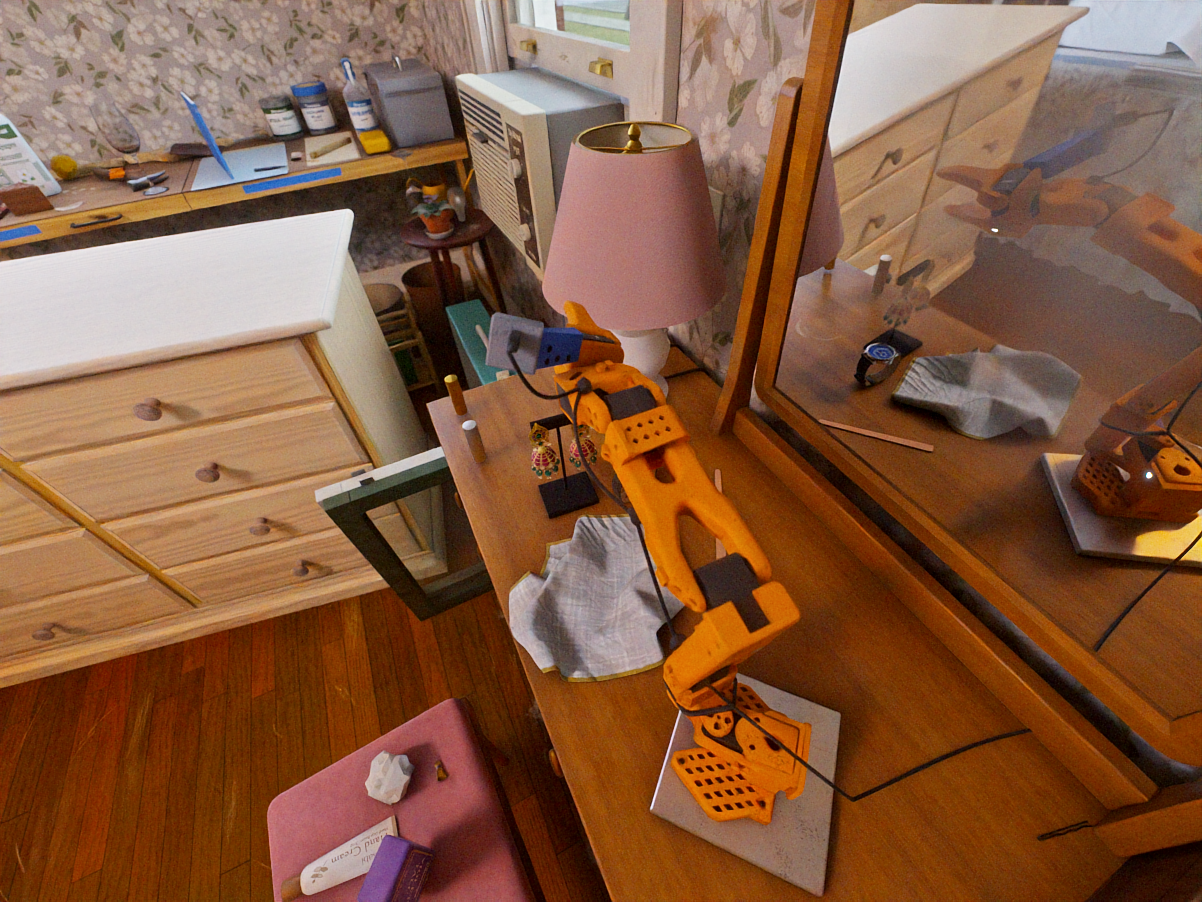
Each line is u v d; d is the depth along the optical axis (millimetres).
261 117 1863
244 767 1097
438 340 2217
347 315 1092
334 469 1068
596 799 425
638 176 500
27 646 1176
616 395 343
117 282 948
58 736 1156
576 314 429
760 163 609
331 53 1835
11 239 1359
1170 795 359
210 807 1046
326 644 1289
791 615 268
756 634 262
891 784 417
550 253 616
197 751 1123
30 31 1492
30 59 1527
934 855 389
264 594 1291
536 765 1079
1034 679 435
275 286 903
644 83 732
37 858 993
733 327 777
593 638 521
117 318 848
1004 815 404
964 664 487
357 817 659
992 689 466
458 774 689
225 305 862
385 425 1197
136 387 823
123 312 862
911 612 529
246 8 1666
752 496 647
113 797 1065
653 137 596
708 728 385
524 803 1031
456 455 723
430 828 647
